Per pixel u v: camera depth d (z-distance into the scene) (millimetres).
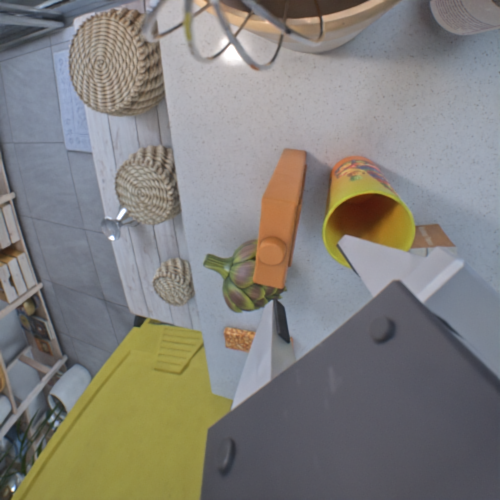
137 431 973
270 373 101
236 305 329
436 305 72
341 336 67
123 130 623
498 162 281
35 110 1798
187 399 1047
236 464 60
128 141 624
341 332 68
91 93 497
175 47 399
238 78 376
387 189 230
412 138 312
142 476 850
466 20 211
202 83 394
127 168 527
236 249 394
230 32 52
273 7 334
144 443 930
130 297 726
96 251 1834
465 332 71
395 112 315
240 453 61
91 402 1130
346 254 137
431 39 286
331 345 67
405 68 302
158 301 690
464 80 280
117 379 1219
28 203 2028
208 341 483
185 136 418
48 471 944
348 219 314
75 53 500
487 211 293
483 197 292
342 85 332
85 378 2194
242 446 62
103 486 859
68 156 1752
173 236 629
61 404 2067
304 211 376
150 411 1033
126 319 1882
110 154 650
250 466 57
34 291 2127
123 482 852
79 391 2104
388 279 94
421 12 285
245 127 384
